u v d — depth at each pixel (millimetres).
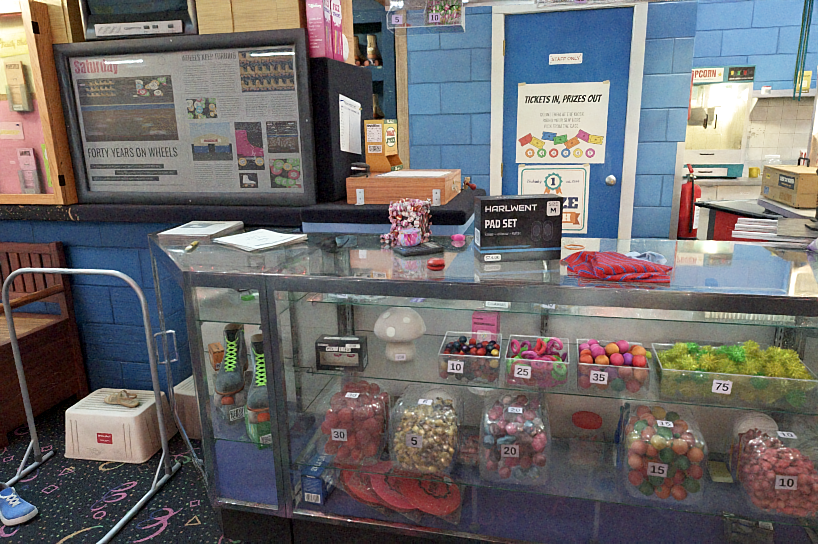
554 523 1774
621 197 3714
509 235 1707
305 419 2433
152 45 2418
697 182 4302
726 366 1607
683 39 3415
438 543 1781
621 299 1438
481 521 1790
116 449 2439
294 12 2272
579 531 1737
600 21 3495
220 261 2490
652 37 3450
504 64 3682
